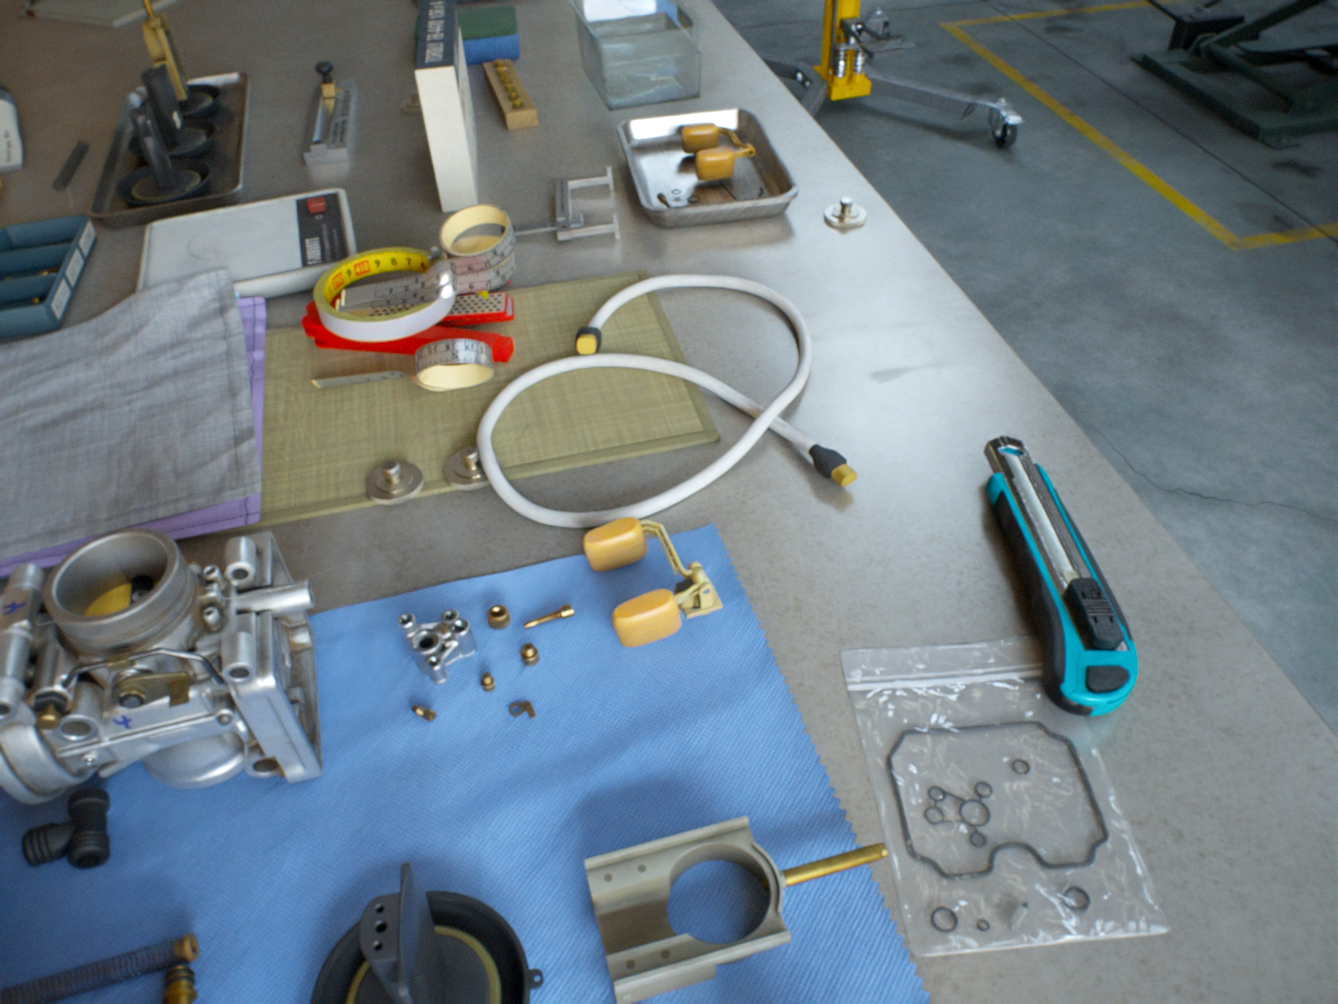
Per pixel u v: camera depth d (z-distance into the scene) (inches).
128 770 15.83
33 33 42.65
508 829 14.84
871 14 129.82
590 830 14.82
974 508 19.36
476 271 22.67
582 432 21.26
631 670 16.90
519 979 13.14
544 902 14.03
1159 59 122.74
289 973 13.45
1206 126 112.22
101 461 21.00
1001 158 107.81
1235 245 93.42
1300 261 91.08
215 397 22.45
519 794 15.26
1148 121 113.54
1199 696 16.07
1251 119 109.59
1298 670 58.70
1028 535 17.86
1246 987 12.80
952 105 111.00
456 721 16.29
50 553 19.15
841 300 24.74
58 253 27.07
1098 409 76.75
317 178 30.81
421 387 22.62
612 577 18.42
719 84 34.84
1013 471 19.21
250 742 15.03
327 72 34.35
